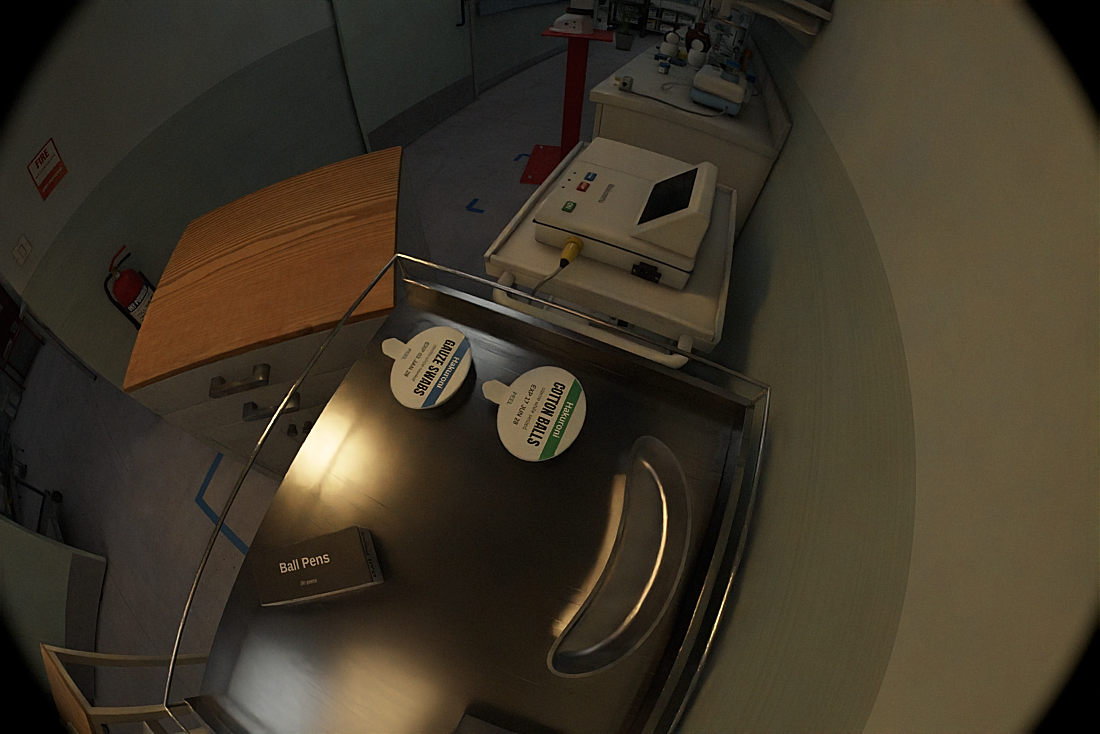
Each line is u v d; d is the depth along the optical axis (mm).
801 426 374
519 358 457
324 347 369
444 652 292
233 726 185
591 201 619
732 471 369
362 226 687
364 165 815
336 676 261
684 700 218
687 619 298
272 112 1233
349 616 298
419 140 2330
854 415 276
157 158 764
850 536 217
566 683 282
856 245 339
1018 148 67
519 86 2943
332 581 291
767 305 630
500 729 249
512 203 1931
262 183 1415
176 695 554
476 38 2320
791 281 537
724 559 423
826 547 241
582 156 701
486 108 2630
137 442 1116
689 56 1104
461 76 2388
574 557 348
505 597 325
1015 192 85
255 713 208
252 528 1045
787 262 576
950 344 165
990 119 88
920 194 211
